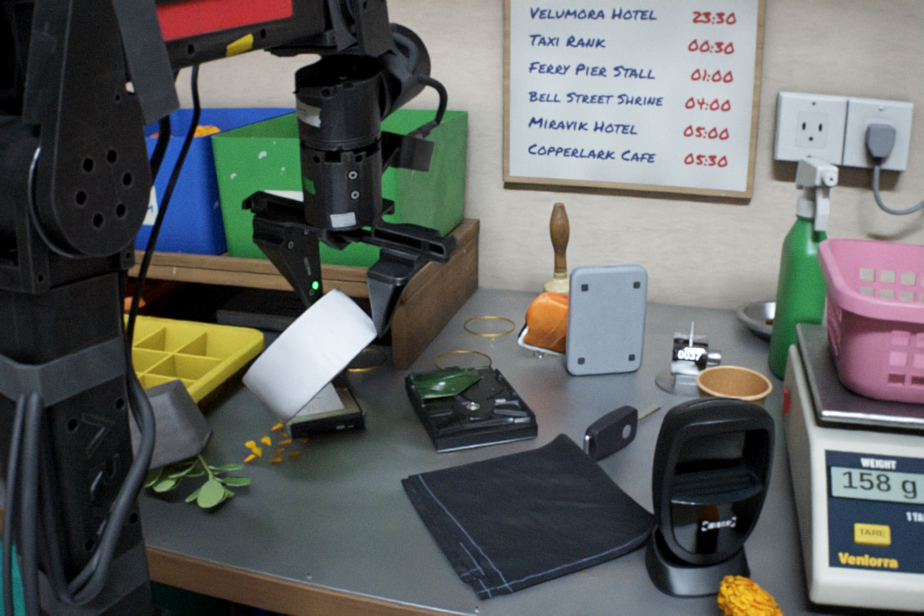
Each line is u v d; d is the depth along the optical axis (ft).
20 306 1.083
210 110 4.106
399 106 1.948
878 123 3.212
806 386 2.323
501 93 3.739
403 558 2.075
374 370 3.160
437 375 2.955
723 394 2.499
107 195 1.082
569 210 3.836
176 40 1.229
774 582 1.945
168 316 3.714
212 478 2.278
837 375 2.241
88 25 0.999
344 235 1.958
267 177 3.110
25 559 1.042
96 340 1.166
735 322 3.611
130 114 1.098
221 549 2.095
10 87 1.164
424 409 2.697
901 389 2.040
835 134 3.281
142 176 1.139
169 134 1.491
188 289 3.979
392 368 3.177
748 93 3.394
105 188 1.077
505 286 4.049
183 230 3.310
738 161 3.502
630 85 3.524
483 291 4.013
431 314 3.378
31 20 1.069
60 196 1.005
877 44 3.212
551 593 1.941
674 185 3.616
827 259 2.264
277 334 3.505
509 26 3.581
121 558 1.256
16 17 1.076
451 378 2.931
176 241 3.339
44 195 0.998
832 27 3.244
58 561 1.125
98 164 1.058
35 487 1.055
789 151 3.359
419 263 1.939
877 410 2.034
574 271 2.971
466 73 3.751
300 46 1.737
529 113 3.688
